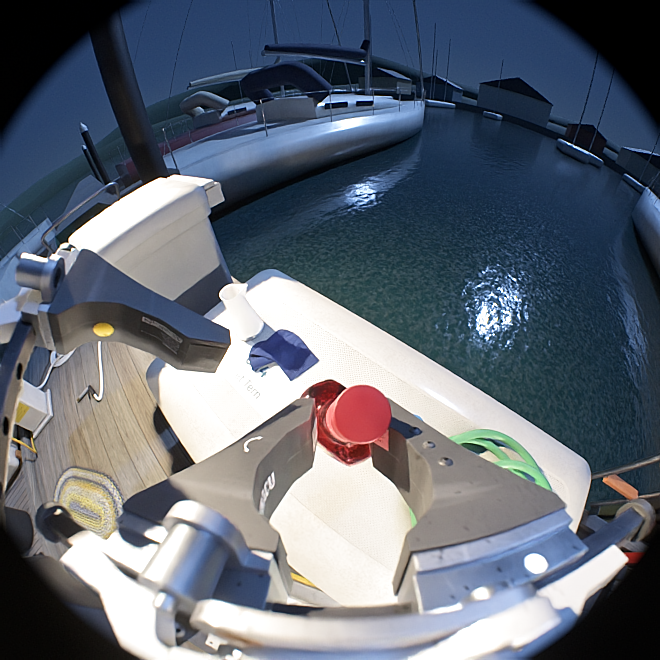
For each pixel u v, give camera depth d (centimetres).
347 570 26.5
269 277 66.7
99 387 112.2
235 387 46.2
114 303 7.1
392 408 9.8
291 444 8.3
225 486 5.2
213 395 45.3
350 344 51.3
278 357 48.9
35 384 111.3
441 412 41.0
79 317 6.2
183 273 67.2
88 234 46.1
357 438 7.2
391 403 10.3
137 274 54.1
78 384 113.0
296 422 8.8
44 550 38.8
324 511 32.3
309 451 9.2
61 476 73.8
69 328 5.9
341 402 7.6
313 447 9.7
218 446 39.6
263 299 60.5
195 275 71.4
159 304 8.6
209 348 9.7
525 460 31.7
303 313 57.1
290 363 48.8
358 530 30.1
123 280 7.9
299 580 35.0
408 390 44.2
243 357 50.4
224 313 58.7
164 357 9.5
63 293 5.5
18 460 67.3
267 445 7.2
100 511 68.0
